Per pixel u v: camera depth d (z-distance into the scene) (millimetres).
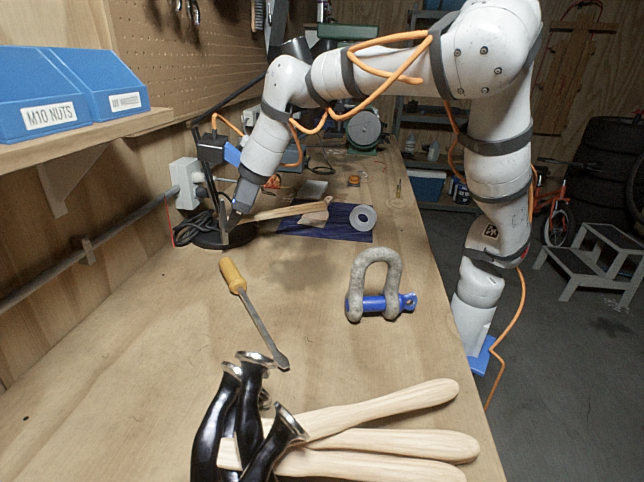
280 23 1423
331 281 728
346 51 465
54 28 489
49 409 446
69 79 381
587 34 2754
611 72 2982
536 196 3037
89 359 519
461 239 2912
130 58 616
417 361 545
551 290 2306
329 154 1665
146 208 713
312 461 360
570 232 2508
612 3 2764
